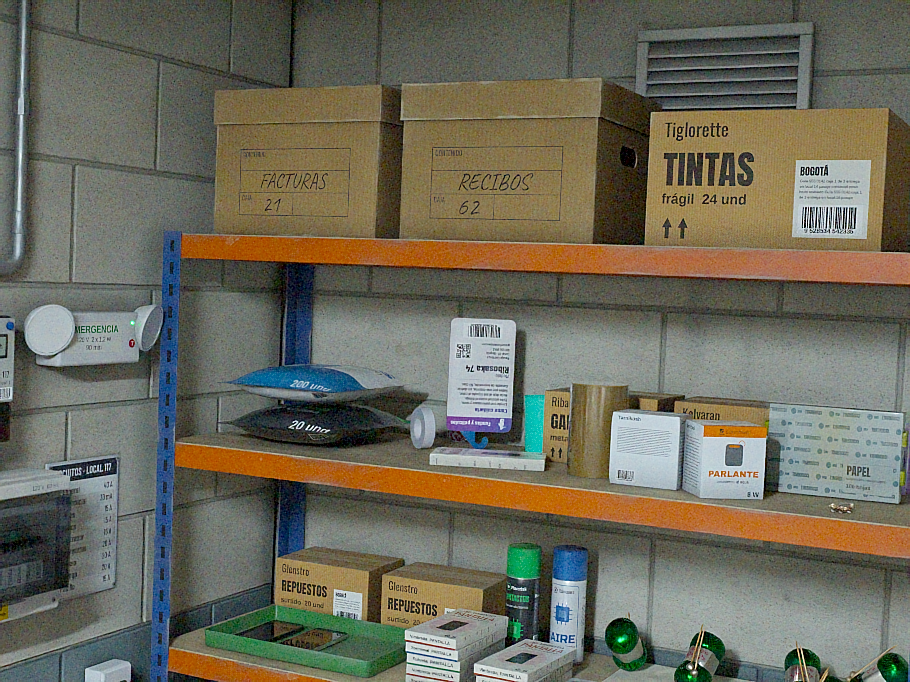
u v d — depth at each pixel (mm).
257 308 2628
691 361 2318
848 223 1859
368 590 2455
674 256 1893
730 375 2287
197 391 2476
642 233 2214
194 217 2437
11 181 2042
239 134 2298
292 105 2239
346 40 2620
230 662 2270
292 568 2521
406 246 2092
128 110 2264
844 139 1859
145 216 2318
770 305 2252
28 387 2100
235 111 2296
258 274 2624
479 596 2348
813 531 1814
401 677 2210
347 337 2638
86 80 2172
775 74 2220
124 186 2266
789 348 2239
